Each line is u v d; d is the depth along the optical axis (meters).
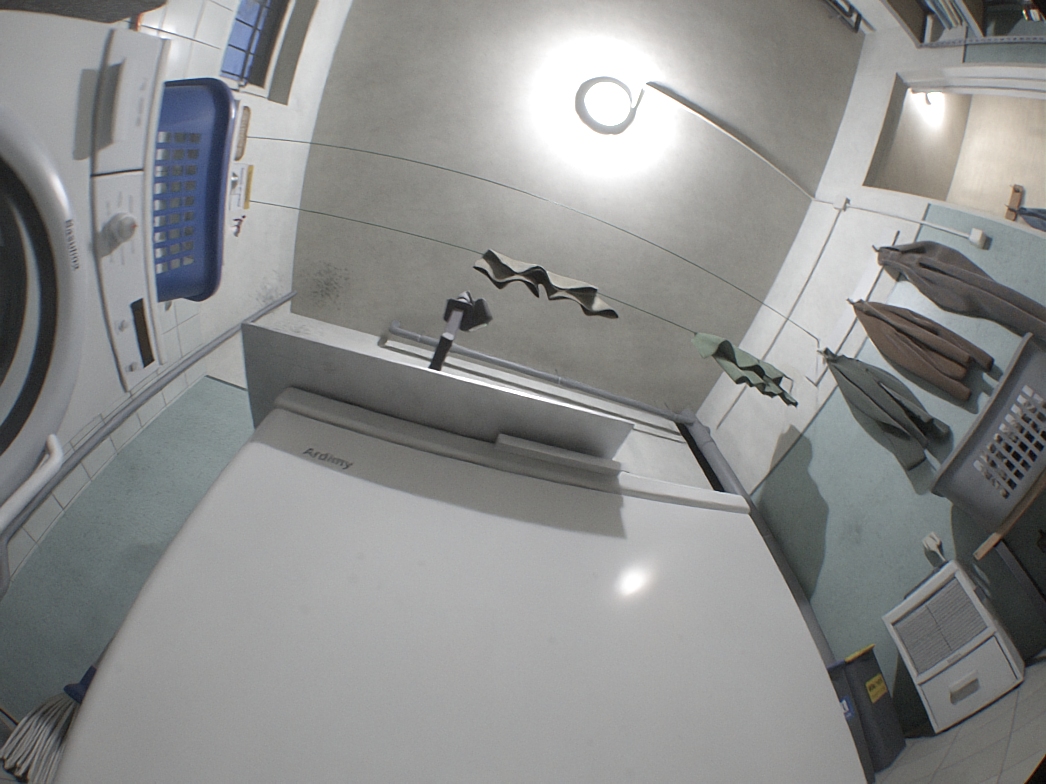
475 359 2.186
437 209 1.702
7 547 0.250
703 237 1.745
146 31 0.309
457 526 0.425
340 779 0.150
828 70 1.045
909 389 0.873
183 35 0.428
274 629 0.238
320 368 0.518
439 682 0.256
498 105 1.410
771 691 0.288
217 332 1.297
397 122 1.440
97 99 0.157
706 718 0.258
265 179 1.245
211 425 1.084
